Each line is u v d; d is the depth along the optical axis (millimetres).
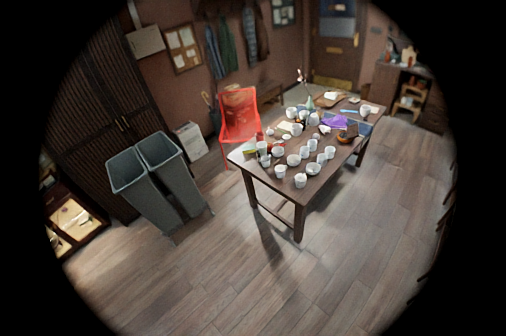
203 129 2851
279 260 1524
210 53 2313
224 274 1512
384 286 1223
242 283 1440
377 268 1327
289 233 1677
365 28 2530
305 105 1796
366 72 2978
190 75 2329
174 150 1587
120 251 1802
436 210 1522
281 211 1852
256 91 2966
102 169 1569
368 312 1130
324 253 1498
